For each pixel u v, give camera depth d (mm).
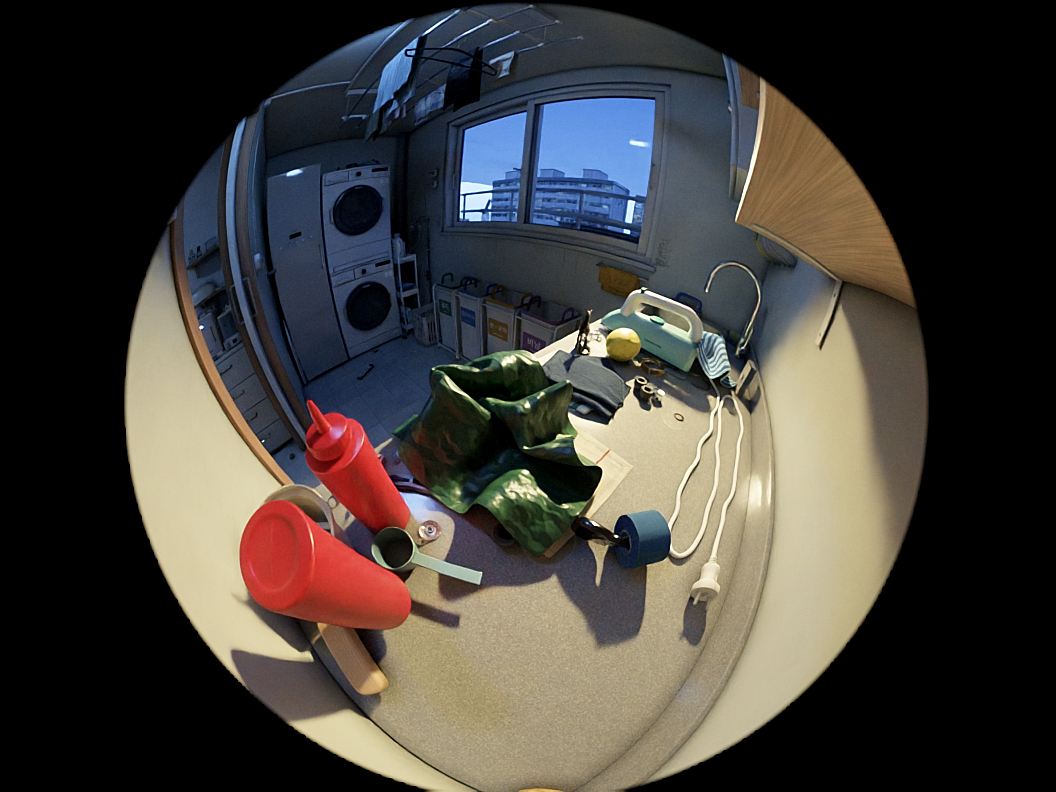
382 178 1253
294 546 65
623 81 402
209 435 136
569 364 491
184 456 68
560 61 371
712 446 373
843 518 70
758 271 674
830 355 170
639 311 866
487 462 326
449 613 181
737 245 686
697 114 361
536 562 234
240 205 279
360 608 86
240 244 406
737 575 187
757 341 620
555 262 1378
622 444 369
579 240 1227
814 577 69
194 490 70
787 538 146
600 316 1379
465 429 305
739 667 67
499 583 213
